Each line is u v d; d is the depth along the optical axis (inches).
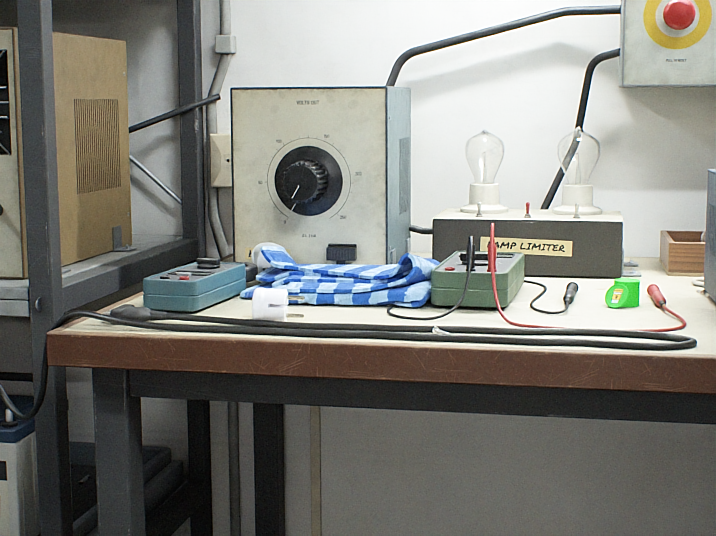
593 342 42.88
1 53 53.14
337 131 58.74
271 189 59.85
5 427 58.97
